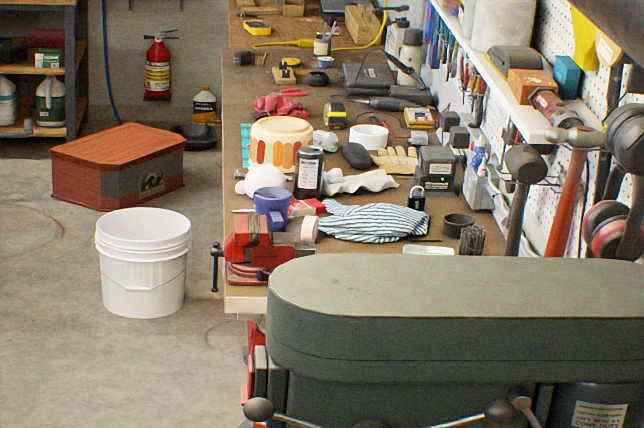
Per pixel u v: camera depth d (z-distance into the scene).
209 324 4.321
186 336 4.232
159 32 6.029
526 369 1.482
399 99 3.850
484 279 1.533
